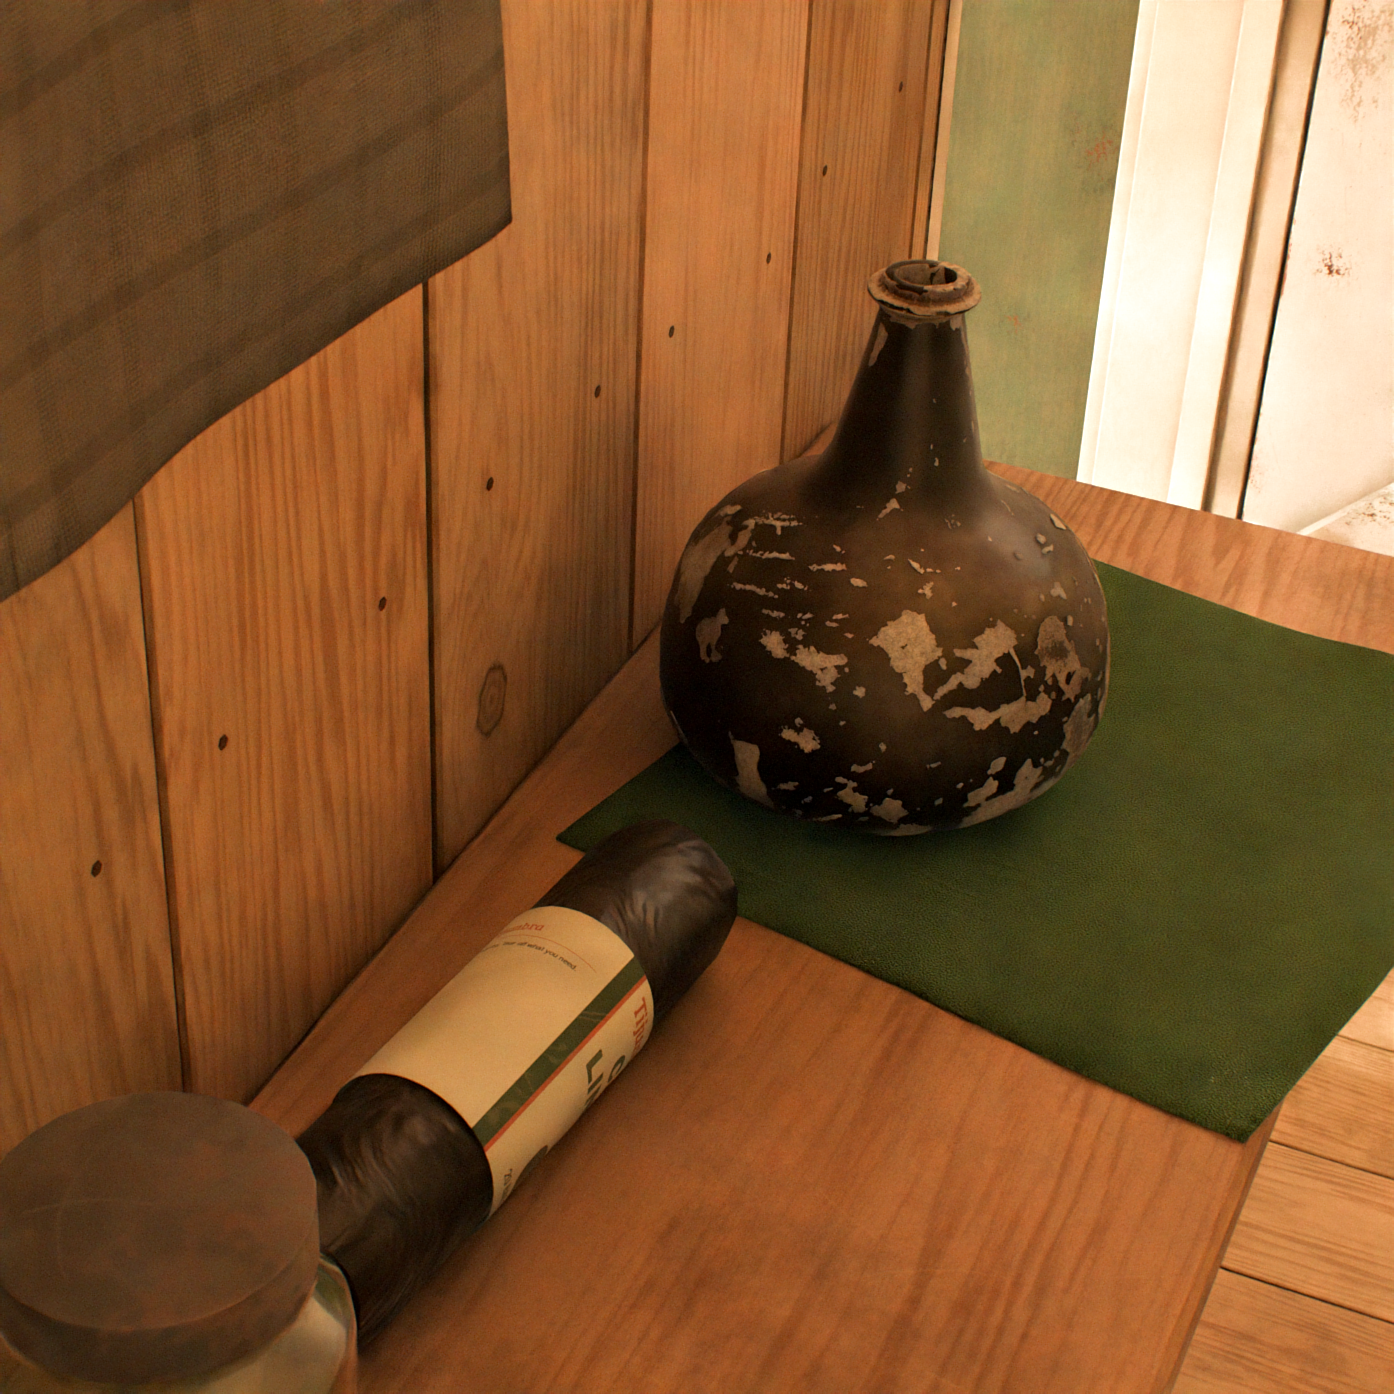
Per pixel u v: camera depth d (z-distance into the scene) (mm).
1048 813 889
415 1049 706
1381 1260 1925
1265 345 2103
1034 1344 701
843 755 832
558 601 888
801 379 1064
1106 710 940
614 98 826
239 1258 536
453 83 469
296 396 691
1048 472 2384
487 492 813
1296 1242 1936
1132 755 918
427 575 797
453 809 851
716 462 996
